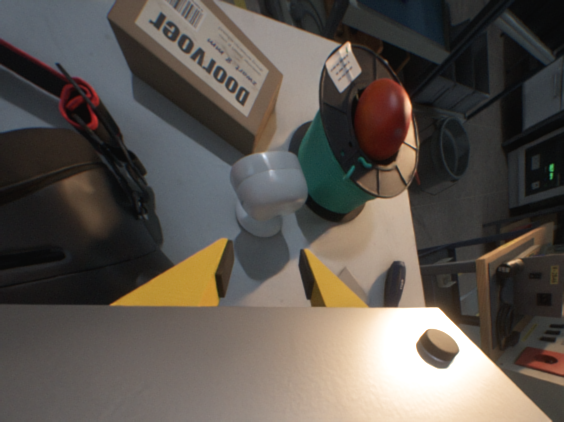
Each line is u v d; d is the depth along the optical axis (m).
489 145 1.913
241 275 0.222
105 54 0.154
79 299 0.116
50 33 0.140
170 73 0.150
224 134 0.192
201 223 0.198
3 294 0.098
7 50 0.115
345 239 0.293
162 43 0.143
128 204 0.142
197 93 0.159
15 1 0.131
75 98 0.126
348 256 0.299
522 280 0.463
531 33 0.840
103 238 0.118
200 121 0.186
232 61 0.166
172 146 0.180
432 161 1.117
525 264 0.447
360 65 0.174
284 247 0.245
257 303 0.234
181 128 0.182
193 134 0.187
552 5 0.743
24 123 0.138
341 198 0.231
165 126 0.176
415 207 1.417
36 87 0.139
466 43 0.758
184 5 0.147
